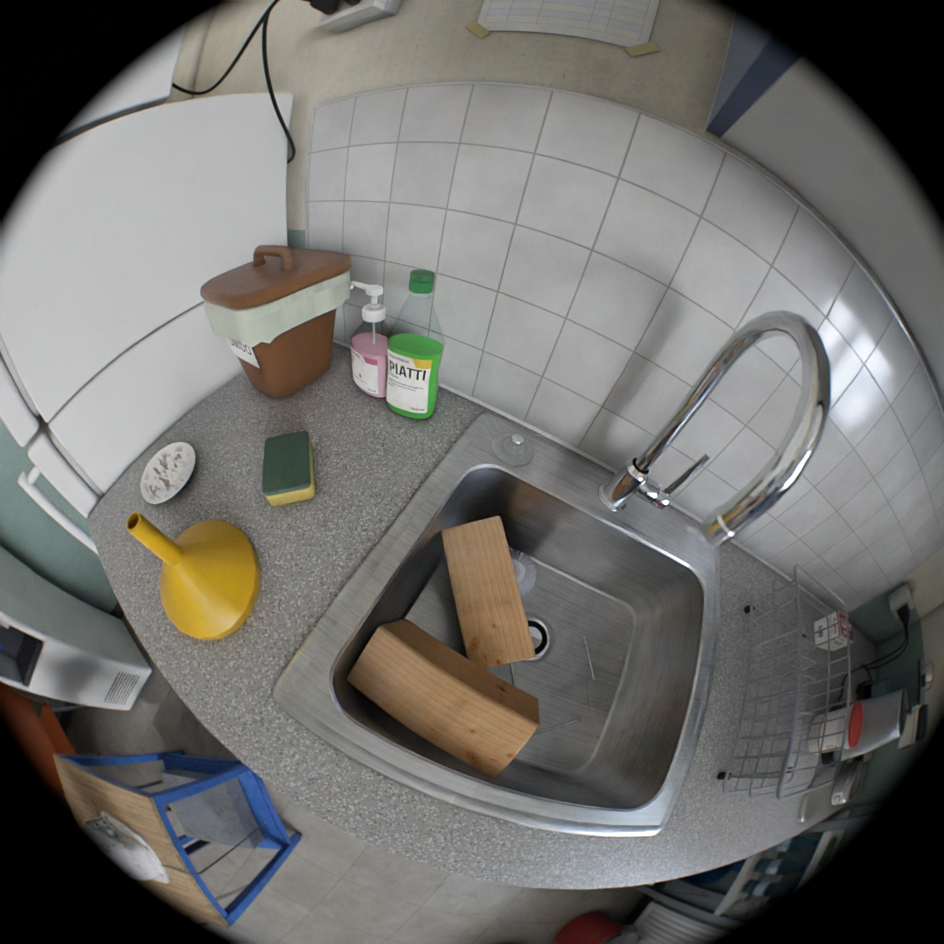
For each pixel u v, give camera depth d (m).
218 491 0.326
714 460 0.375
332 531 0.336
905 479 0.136
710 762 0.194
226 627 0.222
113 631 0.517
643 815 0.156
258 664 0.222
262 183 0.274
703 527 0.170
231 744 0.155
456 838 0.145
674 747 0.222
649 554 0.416
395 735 0.232
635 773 0.236
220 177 0.202
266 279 0.293
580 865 0.116
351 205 0.343
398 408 0.458
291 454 0.351
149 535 0.159
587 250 0.284
